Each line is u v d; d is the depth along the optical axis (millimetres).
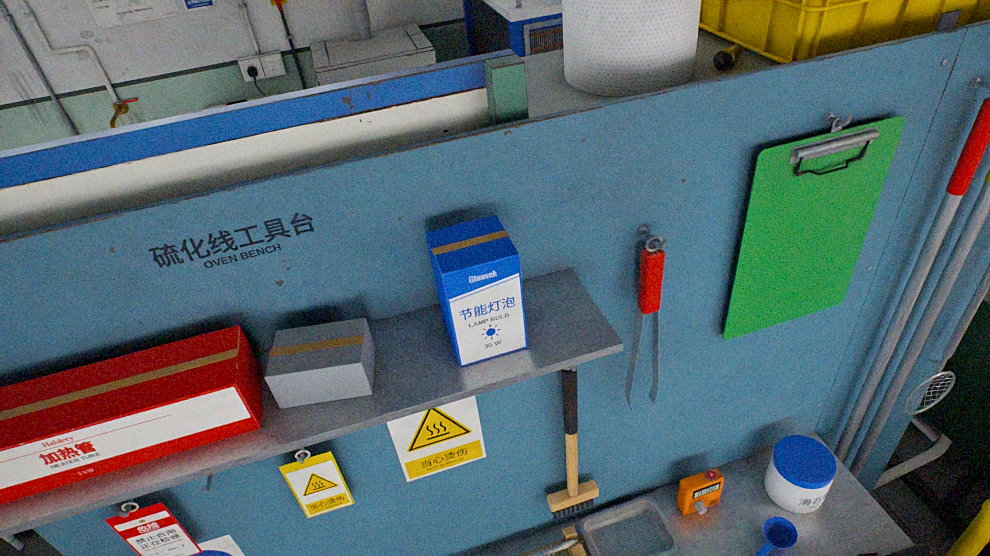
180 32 2432
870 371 1110
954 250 962
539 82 888
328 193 612
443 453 915
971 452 1583
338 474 832
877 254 960
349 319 713
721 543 1091
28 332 600
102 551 816
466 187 657
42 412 560
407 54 2330
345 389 622
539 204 700
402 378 648
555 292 736
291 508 884
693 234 805
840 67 716
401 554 1047
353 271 676
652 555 1082
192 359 599
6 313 582
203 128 606
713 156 737
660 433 1072
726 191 778
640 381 962
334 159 668
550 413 939
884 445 1415
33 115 2442
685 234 801
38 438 536
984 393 1502
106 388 577
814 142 746
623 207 741
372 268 681
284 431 605
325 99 626
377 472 895
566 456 969
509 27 2040
